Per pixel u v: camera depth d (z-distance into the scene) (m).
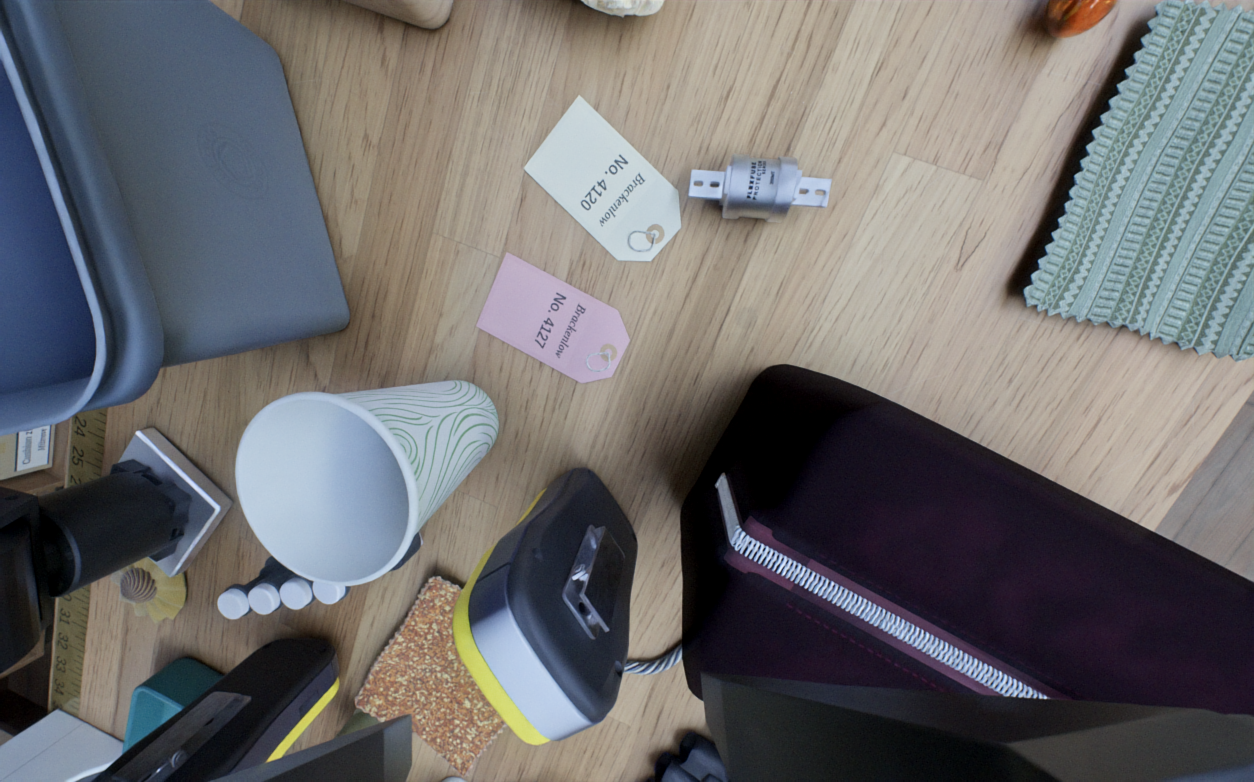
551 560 0.170
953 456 0.122
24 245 0.200
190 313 0.177
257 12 0.253
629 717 0.293
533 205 0.246
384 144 0.254
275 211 0.228
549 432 0.268
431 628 0.303
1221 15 0.182
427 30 0.239
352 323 0.277
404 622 0.310
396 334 0.273
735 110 0.222
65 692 0.381
